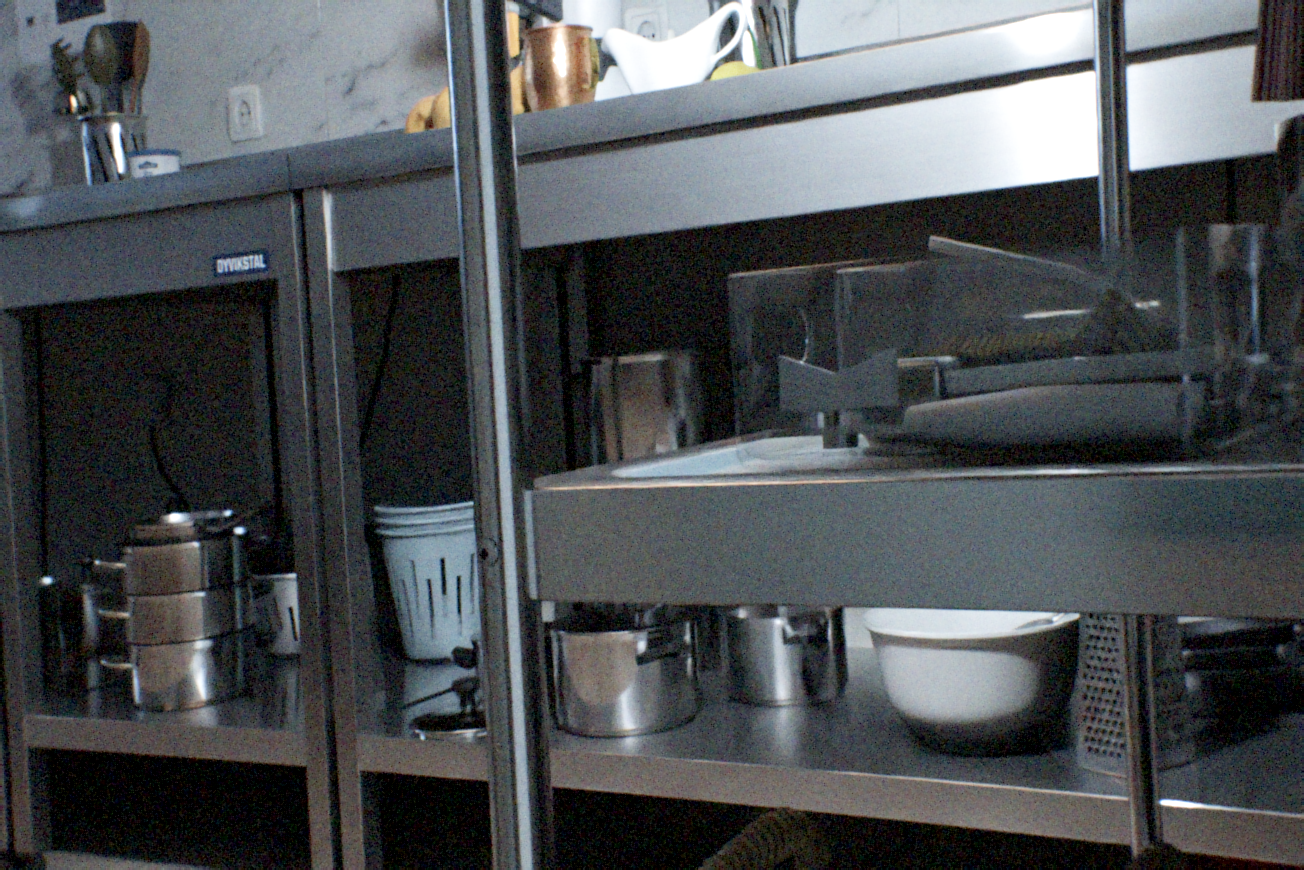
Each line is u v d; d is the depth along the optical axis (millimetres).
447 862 2566
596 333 2872
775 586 595
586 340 2850
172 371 3505
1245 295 2348
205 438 3466
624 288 2894
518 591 647
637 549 625
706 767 2040
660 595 621
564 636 2211
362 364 3227
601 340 2926
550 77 2133
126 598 2645
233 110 3338
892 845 2466
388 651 2971
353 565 2344
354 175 2266
